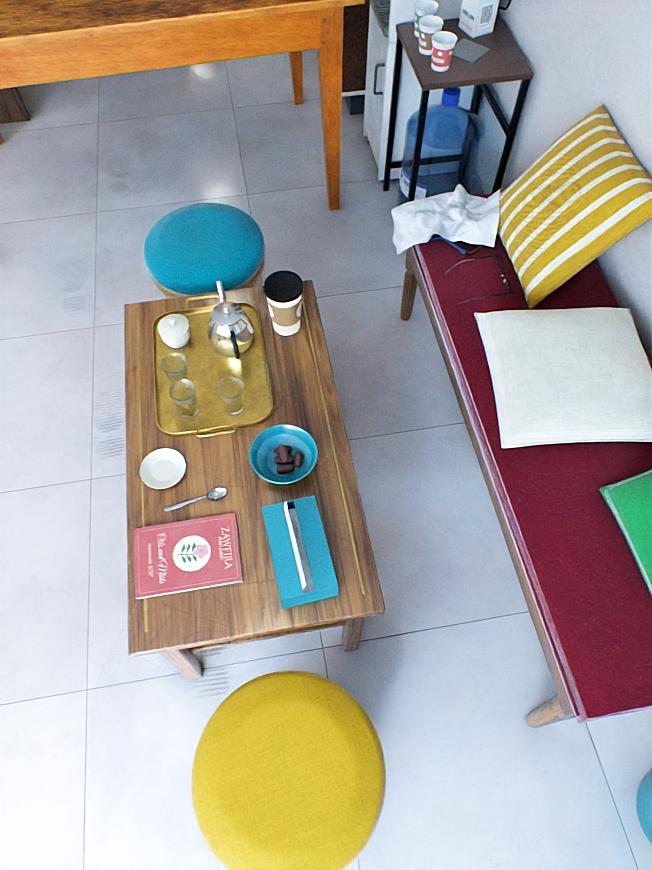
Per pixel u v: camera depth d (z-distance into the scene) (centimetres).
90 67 186.6
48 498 185.8
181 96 290.2
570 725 153.0
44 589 171.7
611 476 137.3
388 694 157.0
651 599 123.4
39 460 192.4
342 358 211.3
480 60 191.1
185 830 142.7
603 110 157.2
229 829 105.7
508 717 154.0
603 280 167.1
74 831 142.8
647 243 150.2
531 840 141.0
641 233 151.8
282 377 151.9
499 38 197.4
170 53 188.0
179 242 177.8
